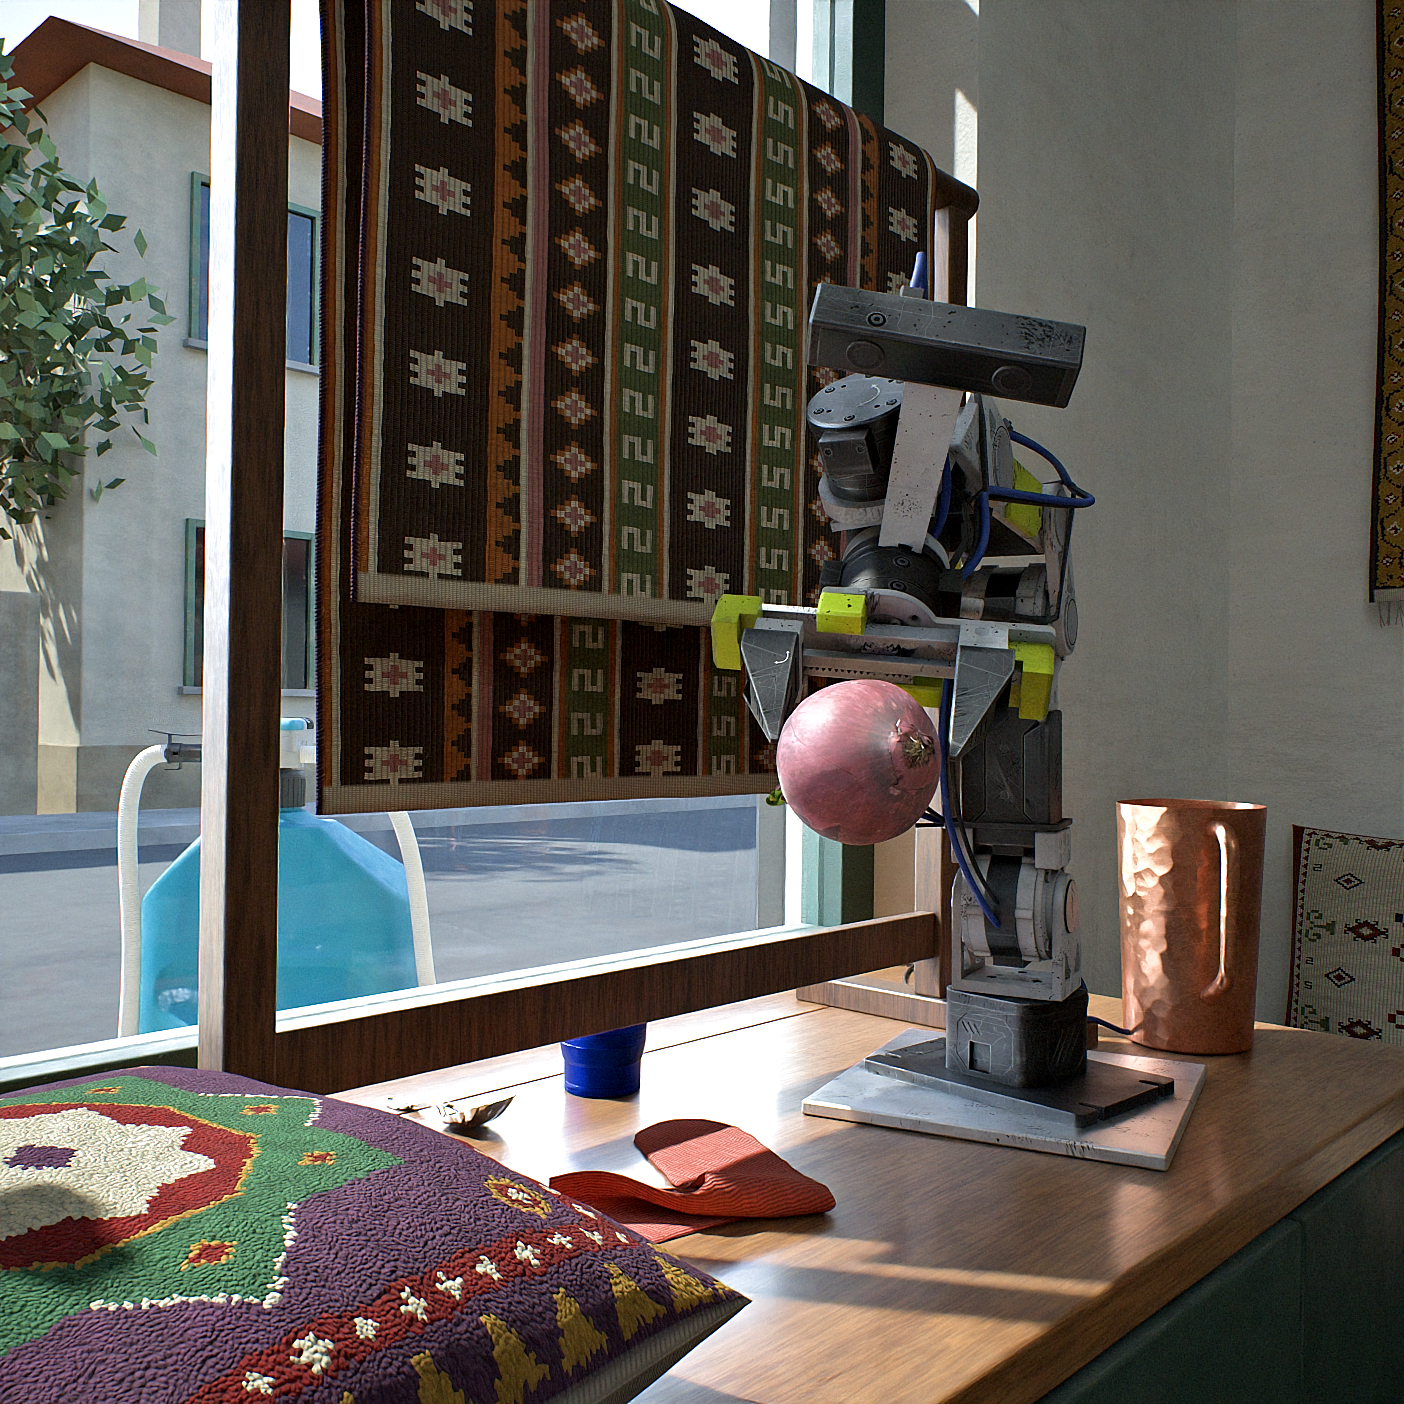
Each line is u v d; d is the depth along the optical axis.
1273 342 1.870
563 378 0.808
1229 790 1.905
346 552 0.754
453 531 0.754
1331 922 1.710
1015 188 1.460
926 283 0.641
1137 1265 0.653
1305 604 1.836
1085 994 0.932
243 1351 0.367
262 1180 0.449
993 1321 0.590
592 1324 0.447
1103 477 1.619
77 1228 0.410
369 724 0.766
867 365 0.613
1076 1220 0.710
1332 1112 0.912
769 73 0.953
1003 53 1.439
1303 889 1.761
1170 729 1.766
